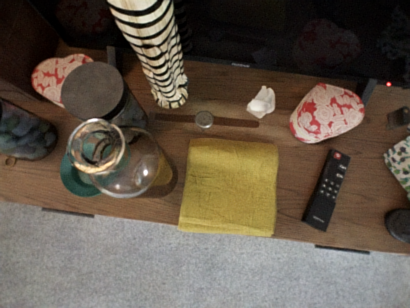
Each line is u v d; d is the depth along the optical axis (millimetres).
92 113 295
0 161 425
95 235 1159
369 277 1131
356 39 325
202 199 403
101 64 312
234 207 401
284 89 471
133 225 1174
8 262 1121
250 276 1124
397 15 279
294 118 423
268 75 478
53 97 391
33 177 419
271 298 1101
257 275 1126
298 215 410
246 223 393
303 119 388
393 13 277
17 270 1113
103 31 379
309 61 386
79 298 1088
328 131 383
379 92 473
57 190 413
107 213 405
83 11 340
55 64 404
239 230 393
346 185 424
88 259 1131
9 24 368
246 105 460
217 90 467
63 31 391
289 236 400
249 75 477
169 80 356
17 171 421
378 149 442
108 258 1134
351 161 435
